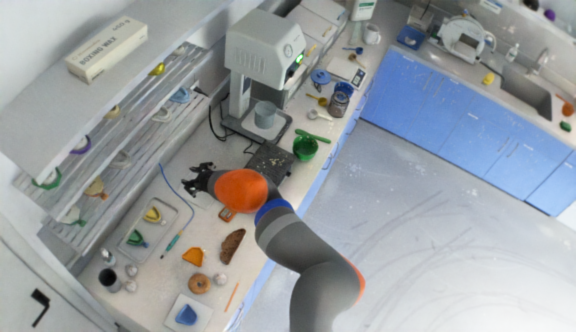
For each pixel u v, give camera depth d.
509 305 2.621
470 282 2.702
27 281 1.214
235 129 2.016
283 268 2.613
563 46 2.517
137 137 1.405
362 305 2.530
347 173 3.103
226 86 2.111
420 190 3.105
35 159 0.776
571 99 2.716
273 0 2.155
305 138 1.998
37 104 0.860
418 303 2.575
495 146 2.837
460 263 2.782
